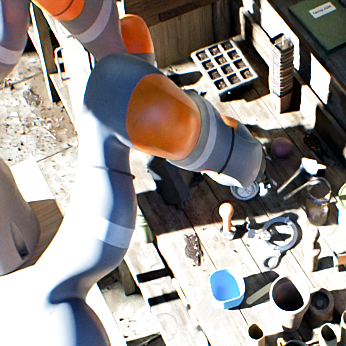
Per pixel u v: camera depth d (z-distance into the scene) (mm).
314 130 2458
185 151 1405
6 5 1654
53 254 1362
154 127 1310
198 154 1522
